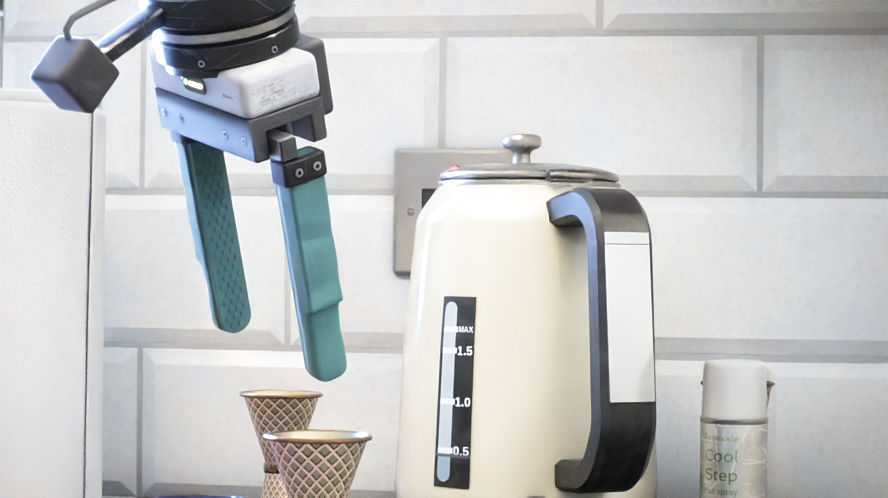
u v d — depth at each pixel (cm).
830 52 129.3
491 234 113.7
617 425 107.0
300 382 135.1
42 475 120.5
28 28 138.9
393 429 134.0
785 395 129.6
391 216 134.1
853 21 129.2
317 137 86.1
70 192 121.9
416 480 115.6
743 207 130.3
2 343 119.3
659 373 131.1
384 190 134.6
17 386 119.6
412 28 134.4
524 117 132.7
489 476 112.5
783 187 130.0
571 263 113.5
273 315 135.6
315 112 85.7
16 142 119.5
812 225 129.4
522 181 114.7
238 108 83.8
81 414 123.0
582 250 113.8
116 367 137.4
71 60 80.1
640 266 108.2
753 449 113.3
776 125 129.9
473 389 113.2
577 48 132.2
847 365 129.2
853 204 129.2
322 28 135.4
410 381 117.1
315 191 85.6
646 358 107.8
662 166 131.1
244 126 84.1
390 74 134.3
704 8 130.7
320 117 85.9
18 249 119.6
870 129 128.8
